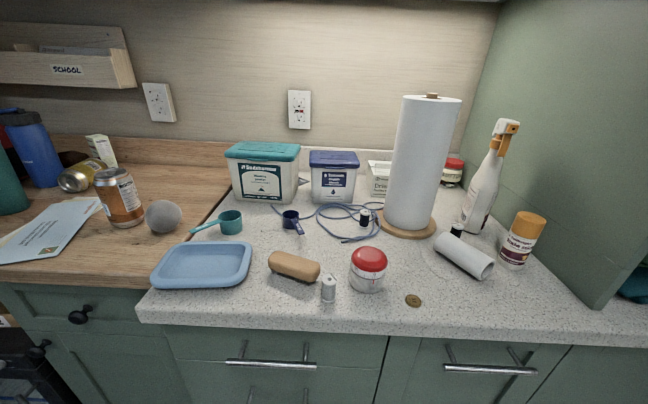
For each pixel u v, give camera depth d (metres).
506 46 0.668
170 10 0.721
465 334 0.401
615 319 0.411
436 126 0.480
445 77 0.784
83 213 0.607
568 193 0.476
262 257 0.505
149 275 0.452
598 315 0.417
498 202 0.669
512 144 0.628
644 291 0.428
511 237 0.489
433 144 0.496
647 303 0.436
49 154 0.703
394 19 0.719
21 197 0.608
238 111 0.845
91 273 0.452
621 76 0.398
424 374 0.512
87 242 0.521
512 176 0.623
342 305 0.412
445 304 0.423
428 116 0.475
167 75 0.799
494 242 0.585
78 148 0.897
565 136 0.488
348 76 0.789
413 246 0.558
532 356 0.464
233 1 0.708
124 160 0.914
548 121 0.527
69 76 0.734
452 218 0.673
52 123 0.878
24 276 0.458
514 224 0.483
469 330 0.396
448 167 0.815
